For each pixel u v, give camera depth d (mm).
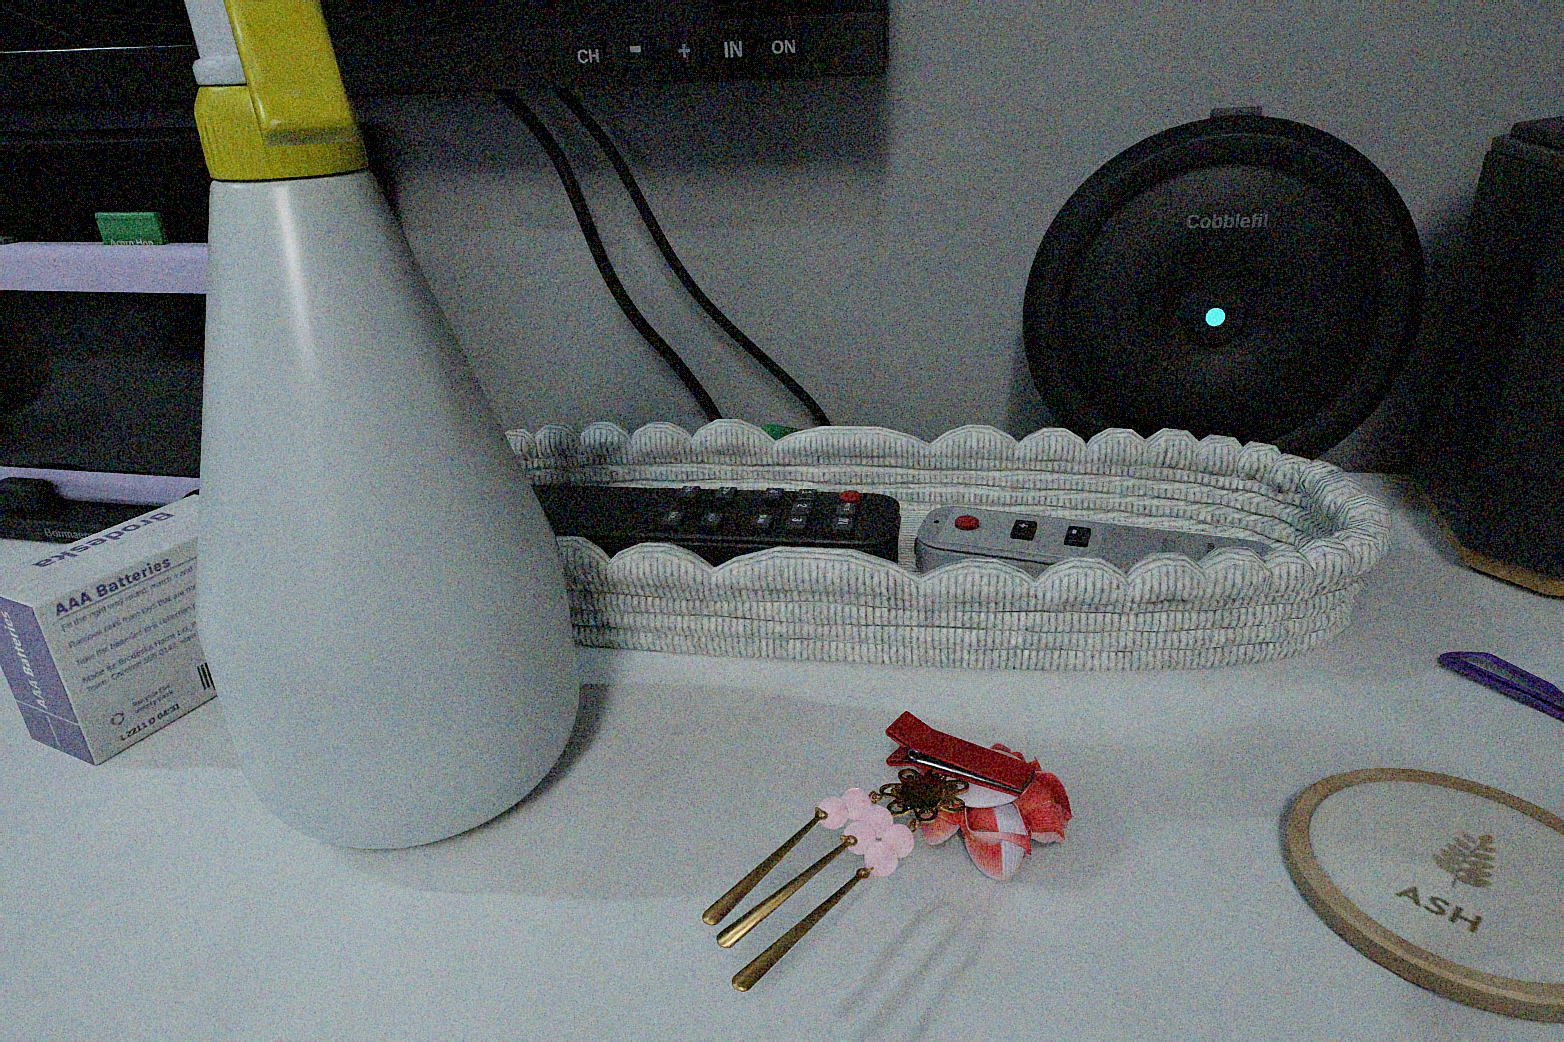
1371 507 348
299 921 260
